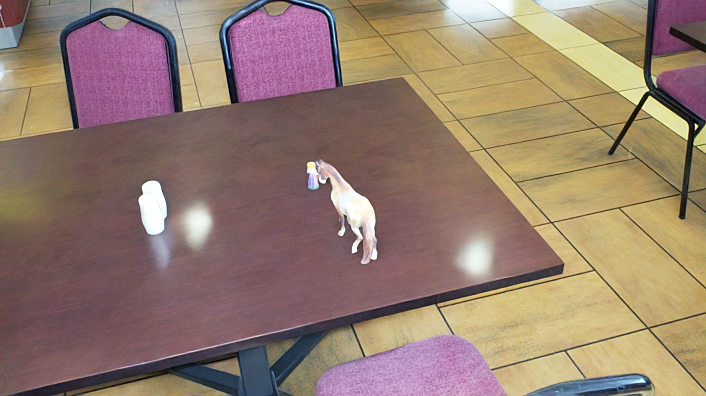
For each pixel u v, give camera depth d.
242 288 1.336
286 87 2.312
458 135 3.309
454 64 3.999
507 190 2.907
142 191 1.634
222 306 1.297
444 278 1.340
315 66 2.318
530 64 3.961
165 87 2.215
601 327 2.235
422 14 4.707
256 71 2.263
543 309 2.313
